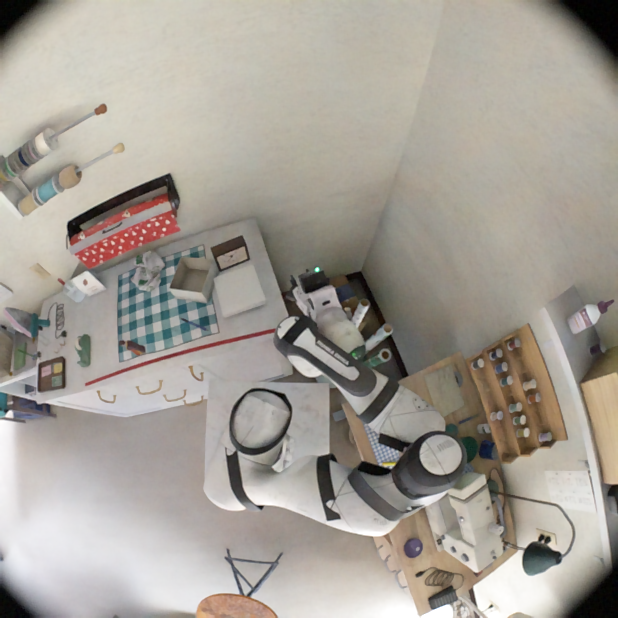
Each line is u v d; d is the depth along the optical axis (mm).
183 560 1104
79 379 789
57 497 1141
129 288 963
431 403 935
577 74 181
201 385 1223
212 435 745
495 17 249
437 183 880
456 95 560
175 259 1021
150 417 1559
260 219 1172
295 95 657
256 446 402
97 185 659
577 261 402
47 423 1416
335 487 325
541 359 586
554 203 421
